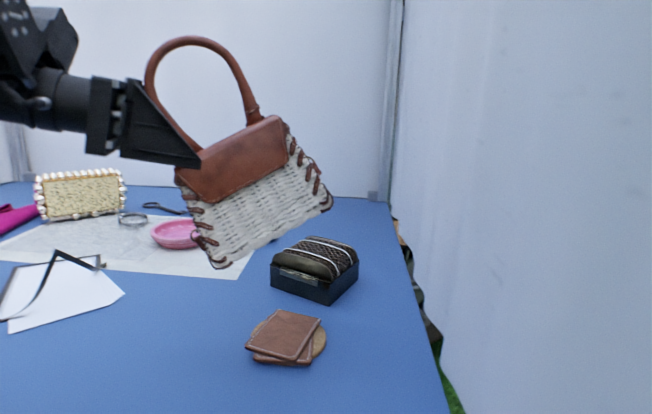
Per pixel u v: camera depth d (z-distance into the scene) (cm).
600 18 19.3
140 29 109.4
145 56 111.6
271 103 113.6
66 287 59.1
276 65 110.6
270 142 41.1
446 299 50.7
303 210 43.4
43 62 36.8
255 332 48.2
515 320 27.1
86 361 43.5
